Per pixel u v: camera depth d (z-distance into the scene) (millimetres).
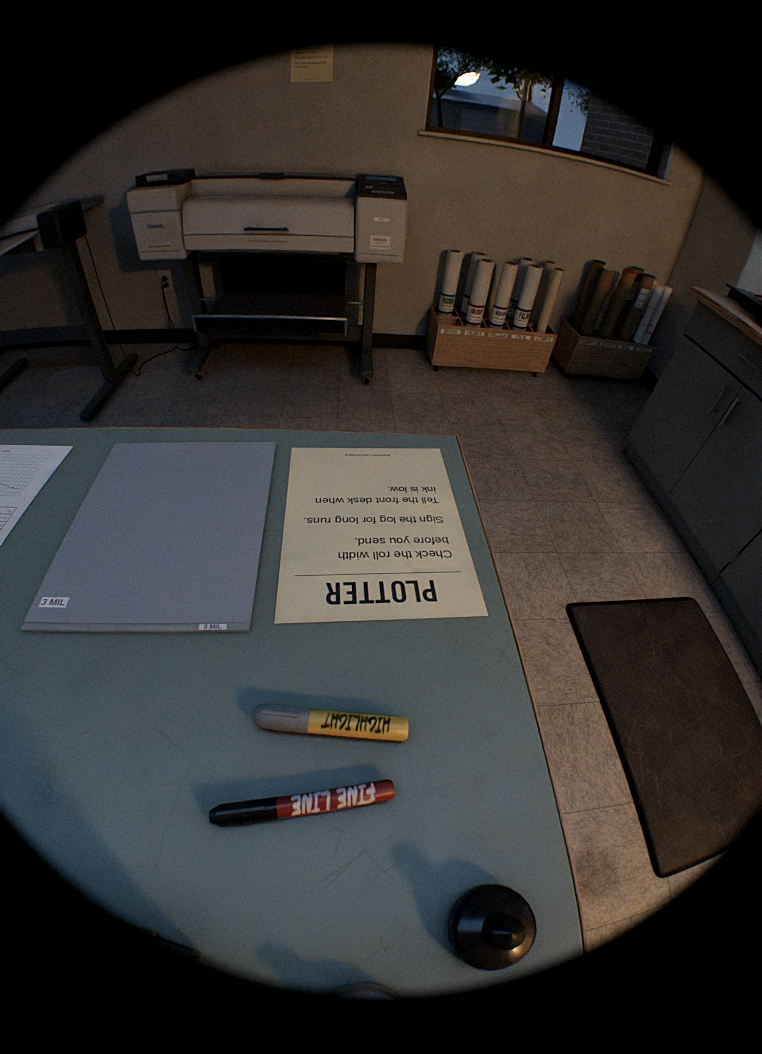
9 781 277
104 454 554
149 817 280
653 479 1977
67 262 1768
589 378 2807
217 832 280
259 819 279
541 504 1877
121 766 302
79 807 276
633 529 1811
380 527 496
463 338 2502
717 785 1069
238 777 307
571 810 1046
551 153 2004
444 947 239
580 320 2622
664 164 2045
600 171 2075
